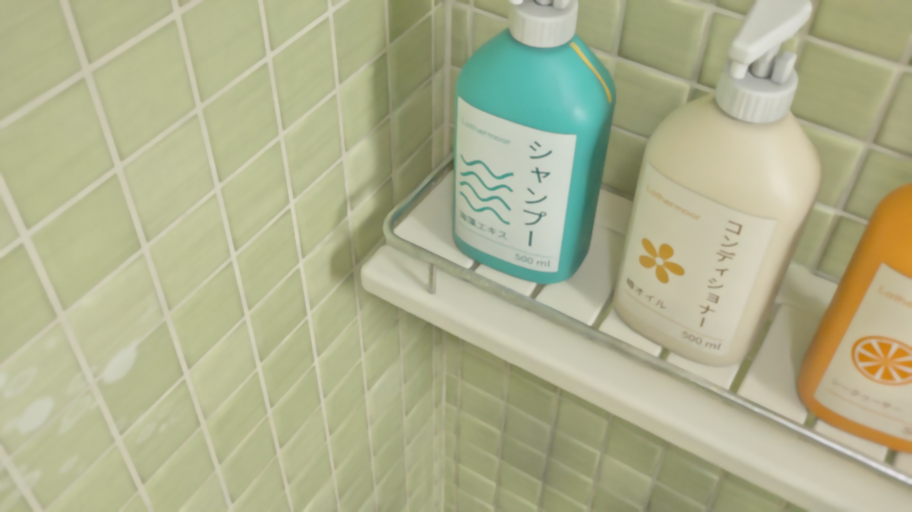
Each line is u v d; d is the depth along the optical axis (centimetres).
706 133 42.2
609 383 49.9
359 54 52.0
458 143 50.4
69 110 35.5
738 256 44.0
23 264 36.6
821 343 46.1
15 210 35.5
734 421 48.2
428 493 99.2
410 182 64.5
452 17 59.2
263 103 46.1
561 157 47.1
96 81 36.3
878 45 45.3
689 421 48.2
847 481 45.8
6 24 31.6
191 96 41.3
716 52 50.4
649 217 46.2
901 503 45.0
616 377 50.1
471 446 93.5
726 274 45.1
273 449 62.5
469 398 87.6
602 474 83.2
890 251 39.8
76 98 35.6
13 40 32.1
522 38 44.9
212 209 45.9
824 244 54.6
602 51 54.7
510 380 81.9
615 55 54.4
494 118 47.2
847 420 46.8
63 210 37.6
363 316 66.7
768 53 38.8
